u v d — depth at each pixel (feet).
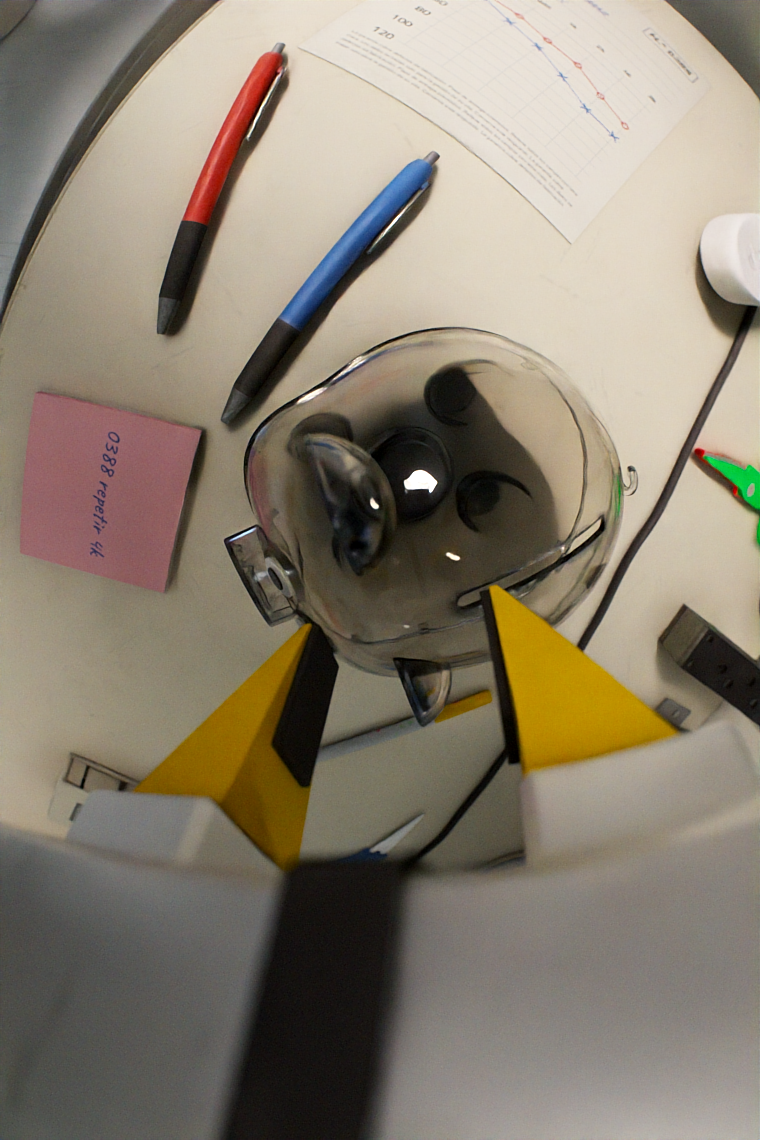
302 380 0.539
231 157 0.354
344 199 0.423
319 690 0.279
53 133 0.385
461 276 0.492
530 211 0.447
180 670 0.733
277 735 0.222
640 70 0.273
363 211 0.421
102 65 0.317
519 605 0.242
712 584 0.848
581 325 0.540
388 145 0.386
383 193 0.404
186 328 0.479
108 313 0.447
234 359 0.511
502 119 0.363
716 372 0.592
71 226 0.371
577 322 0.537
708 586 0.849
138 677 0.727
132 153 0.336
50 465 0.510
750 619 0.955
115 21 0.243
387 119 0.363
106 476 0.535
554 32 0.250
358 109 0.351
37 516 0.540
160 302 0.435
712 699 1.109
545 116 0.357
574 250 0.479
